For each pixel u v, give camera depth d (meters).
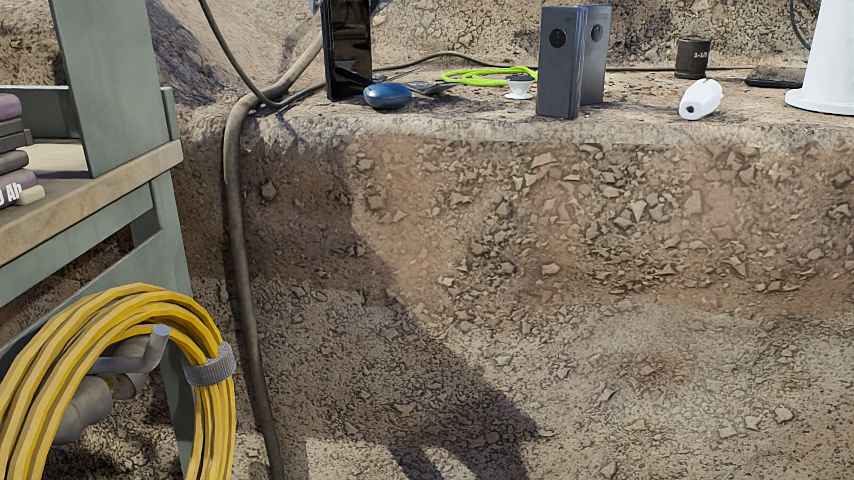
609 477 0.868
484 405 0.806
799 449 0.809
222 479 0.593
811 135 0.615
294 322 0.772
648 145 0.645
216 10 0.977
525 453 0.843
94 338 0.426
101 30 0.498
